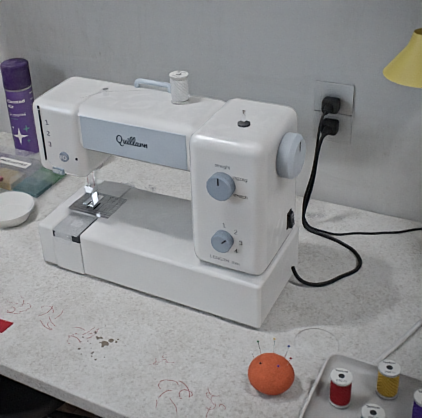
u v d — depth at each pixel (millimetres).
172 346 1027
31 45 1565
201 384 959
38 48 1559
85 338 1054
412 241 1211
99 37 1461
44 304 1130
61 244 1177
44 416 1364
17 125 1545
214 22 1312
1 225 1326
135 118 1025
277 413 908
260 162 928
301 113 1303
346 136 1272
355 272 1143
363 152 1274
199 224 1019
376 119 1234
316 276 1146
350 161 1294
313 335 1027
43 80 1592
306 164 1344
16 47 1591
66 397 973
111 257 1129
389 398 908
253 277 1020
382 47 1175
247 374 970
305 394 932
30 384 1005
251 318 1033
